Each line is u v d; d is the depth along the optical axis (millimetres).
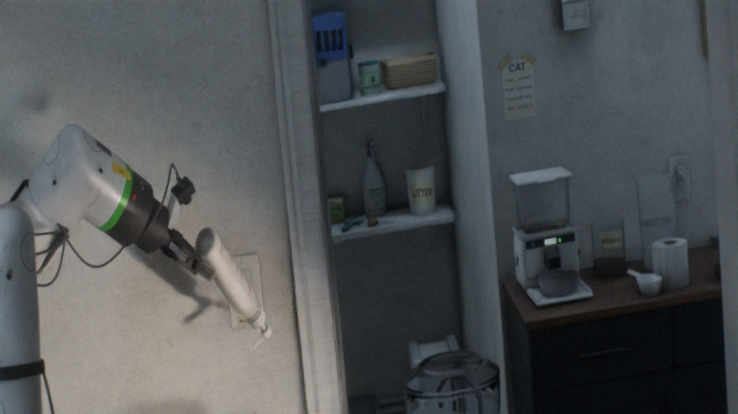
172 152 2716
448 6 5219
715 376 4015
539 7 4346
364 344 5924
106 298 2744
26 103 2688
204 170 2724
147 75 2695
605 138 4409
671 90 4402
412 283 5903
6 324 1852
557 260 4194
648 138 4417
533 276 4201
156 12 2681
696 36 4385
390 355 5936
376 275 5890
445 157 5845
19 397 1862
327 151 5814
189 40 2691
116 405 2772
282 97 2698
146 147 2712
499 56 4358
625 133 4411
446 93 5643
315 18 5418
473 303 5324
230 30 2693
